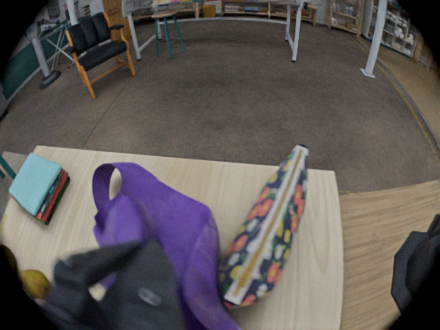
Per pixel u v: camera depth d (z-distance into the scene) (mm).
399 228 330
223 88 1978
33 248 283
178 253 302
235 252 213
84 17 3582
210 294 144
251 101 1834
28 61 3028
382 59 2818
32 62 3187
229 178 387
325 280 261
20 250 272
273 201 219
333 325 209
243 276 161
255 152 1474
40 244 292
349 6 3266
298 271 277
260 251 178
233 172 395
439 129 1634
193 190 375
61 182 361
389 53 3192
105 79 2349
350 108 1781
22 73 2955
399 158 1381
